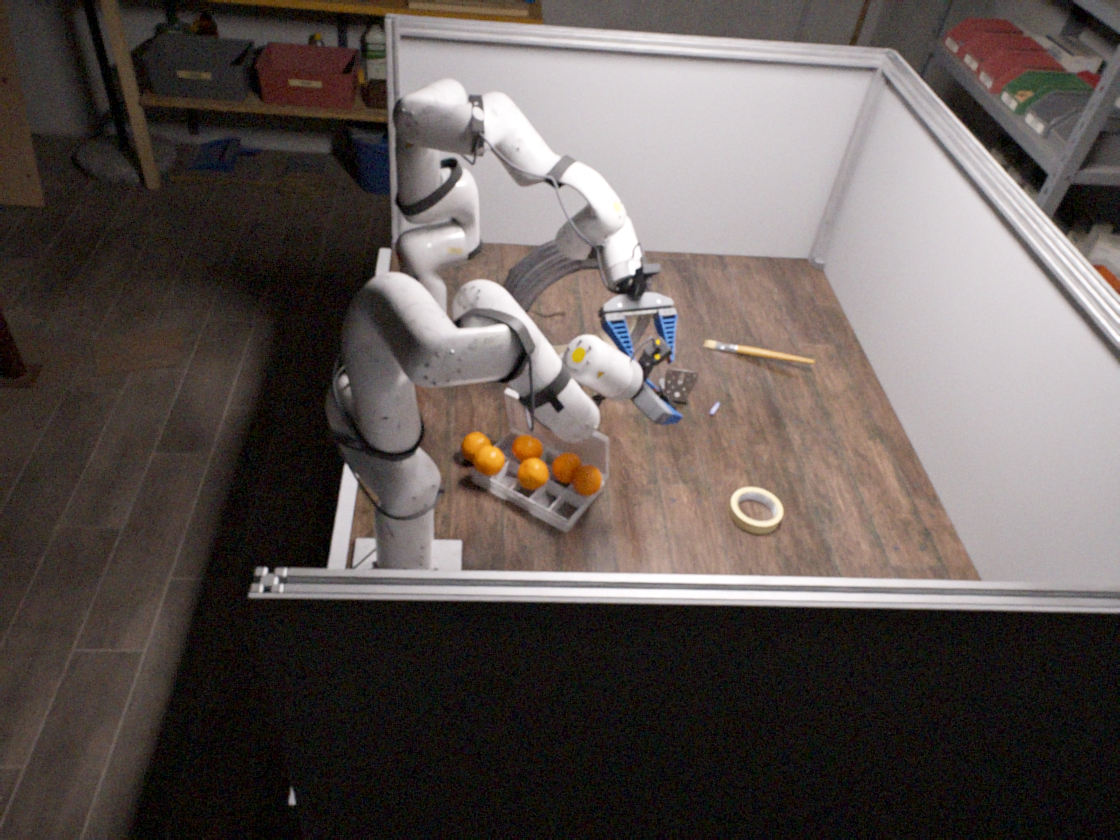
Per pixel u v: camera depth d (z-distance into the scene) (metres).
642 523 1.666
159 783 1.988
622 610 0.849
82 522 2.503
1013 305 1.567
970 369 1.689
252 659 2.231
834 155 2.220
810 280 2.347
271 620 0.836
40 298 3.234
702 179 2.250
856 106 2.135
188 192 3.869
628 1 3.822
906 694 0.981
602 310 1.576
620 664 0.915
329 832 1.170
